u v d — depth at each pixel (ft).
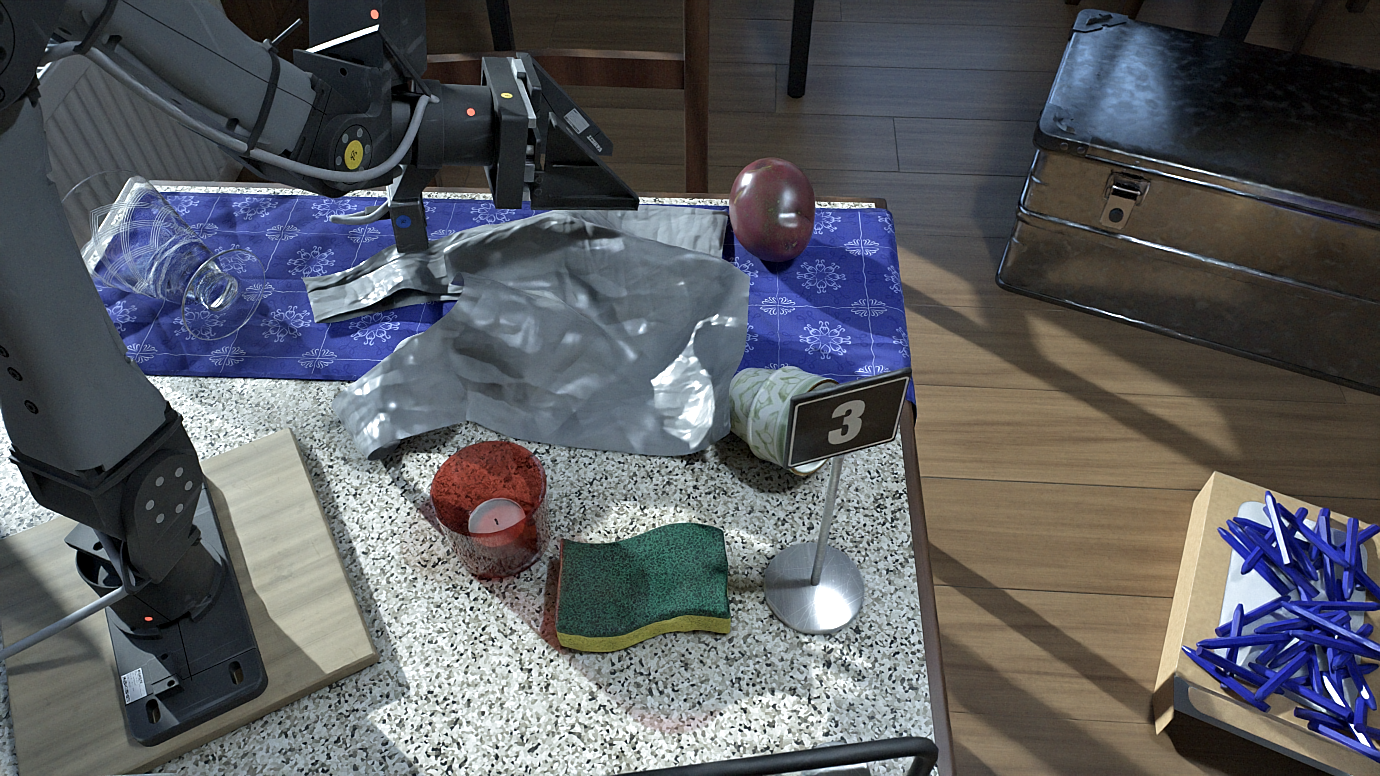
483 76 2.436
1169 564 4.919
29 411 1.635
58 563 2.164
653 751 1.936
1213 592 4.510
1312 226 5.047
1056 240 5.732
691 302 2.572
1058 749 4.350
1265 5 8.168
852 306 2.682
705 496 2.307
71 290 1.548
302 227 2.905
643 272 2.550
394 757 1.934
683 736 1.954
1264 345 5.665
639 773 1.254
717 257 2.572
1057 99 5.442
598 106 7.371
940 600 4.807
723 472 2.349
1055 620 4.736
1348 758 3.841
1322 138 5.204
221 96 1.720
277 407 2.486
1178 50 5.732
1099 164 5.228
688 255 2.561
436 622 2.113
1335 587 4.461
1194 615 4.448
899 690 2.009
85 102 4.770
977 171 6.855
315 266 2.801
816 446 1.723
